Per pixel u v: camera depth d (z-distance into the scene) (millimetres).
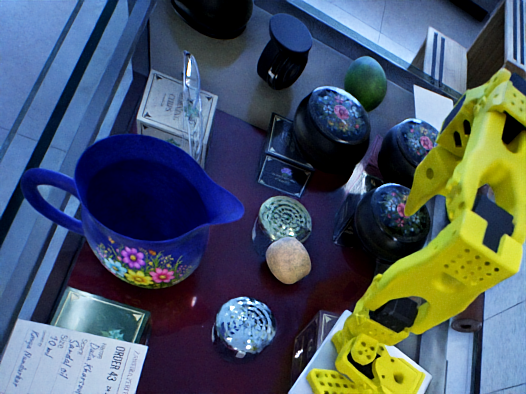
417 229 527
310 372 452
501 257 275
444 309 343
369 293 372
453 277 302
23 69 1259
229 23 515
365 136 530
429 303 343
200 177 355
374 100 567
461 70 1733
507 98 317
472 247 268
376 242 520
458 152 392
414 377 437
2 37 1256
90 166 329
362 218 519
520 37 1513
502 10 1617
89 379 387
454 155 401
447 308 340
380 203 513
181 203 415
